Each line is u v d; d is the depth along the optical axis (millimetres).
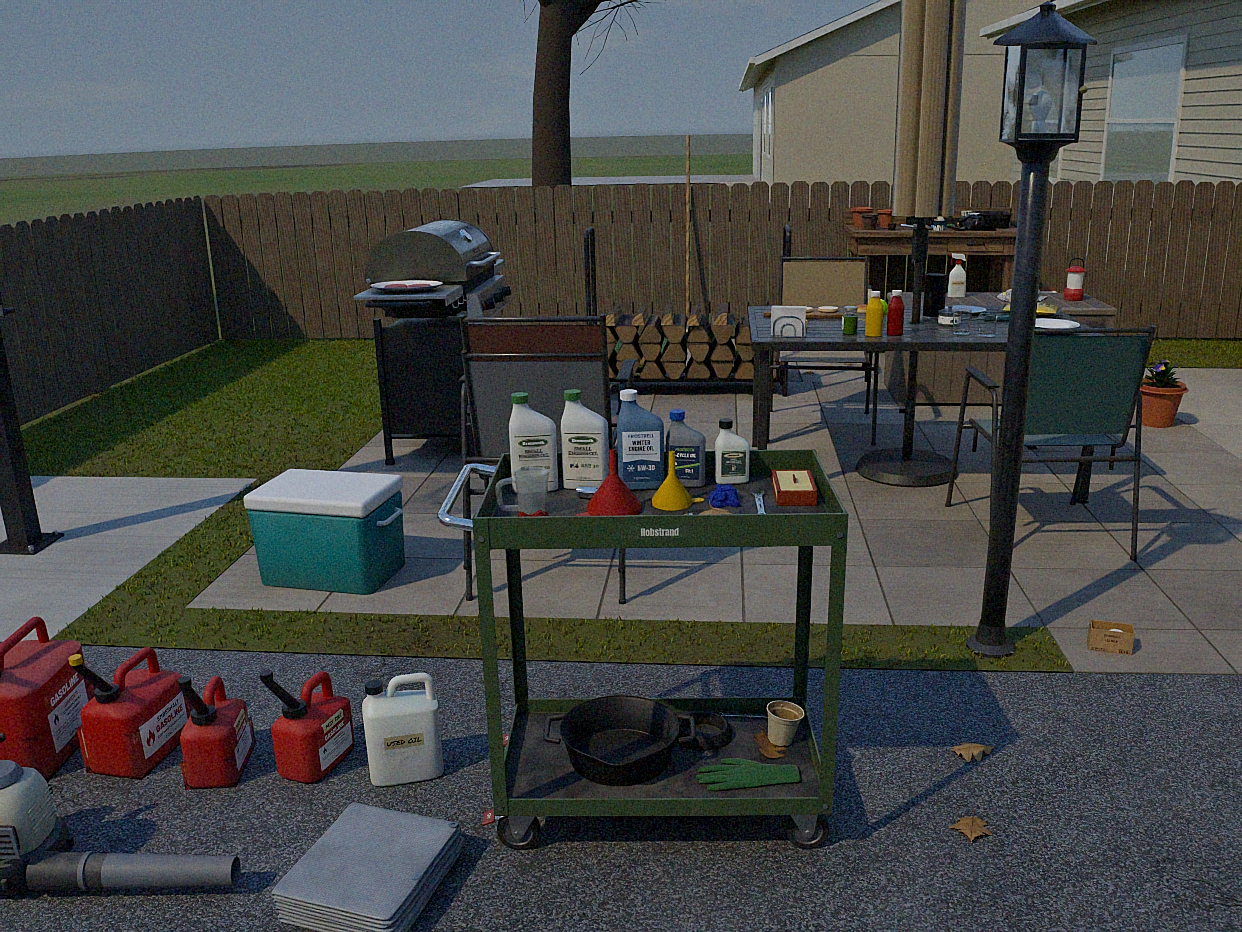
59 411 6525
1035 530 4263
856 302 5773
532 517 2130
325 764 2720
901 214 4585
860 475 4980
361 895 2169
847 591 3751
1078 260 7760
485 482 3816
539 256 8137
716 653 3336
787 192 7811
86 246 6734
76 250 6626
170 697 2832
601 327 3404
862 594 3724
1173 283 7743
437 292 4729
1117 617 3496
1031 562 3955
